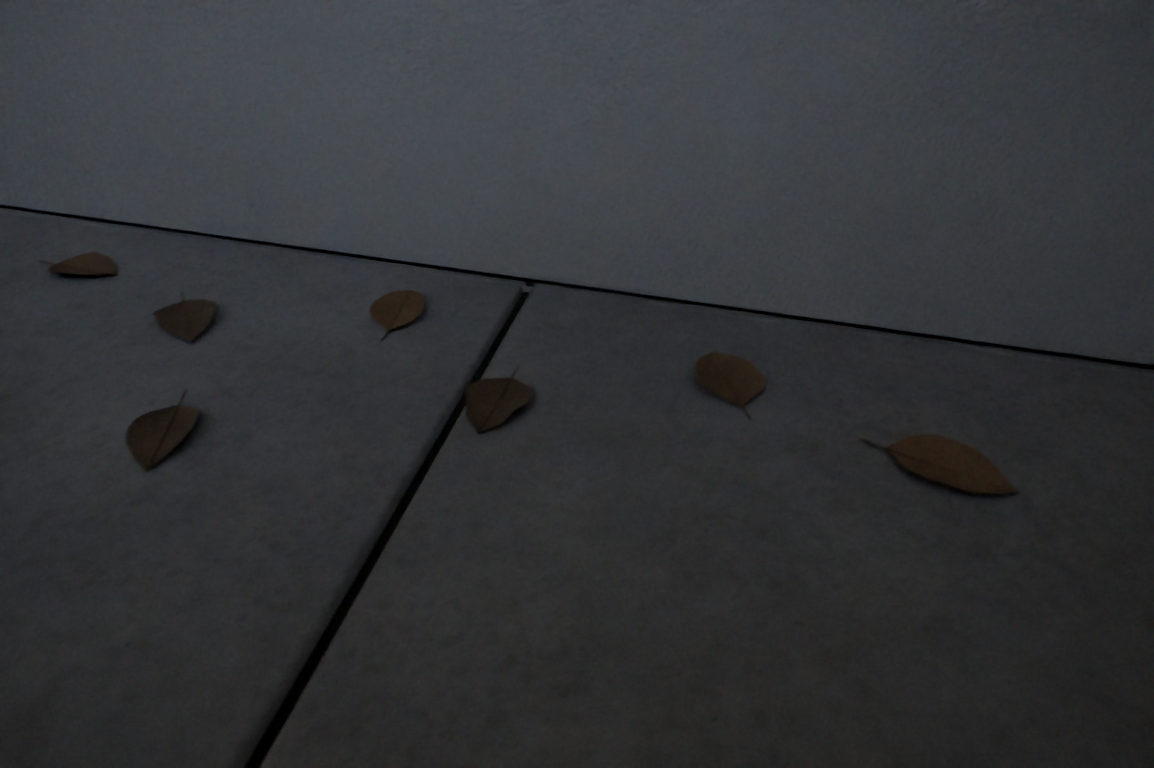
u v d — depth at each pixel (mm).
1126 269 407
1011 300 432
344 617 273
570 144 442
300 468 335
